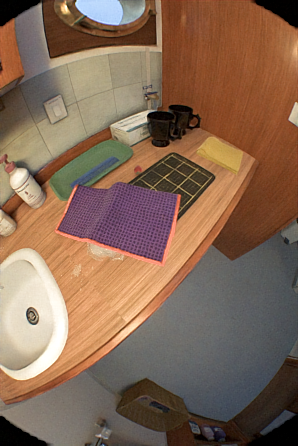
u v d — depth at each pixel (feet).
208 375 2.176
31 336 0.990
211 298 3.236
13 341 0.864
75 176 1.438
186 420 0.982
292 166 1.182
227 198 1.256
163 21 0.640
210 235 1.091
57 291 0.895
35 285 1.281
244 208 2.300
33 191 1.124
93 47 0.703
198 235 1.097
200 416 1.293
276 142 1.181
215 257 3.744
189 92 1.529
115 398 1.748
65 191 1.344
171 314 3.119
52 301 0.844
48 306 1.194
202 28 0.560
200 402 1.677
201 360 2.446
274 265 3.449
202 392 1.885
